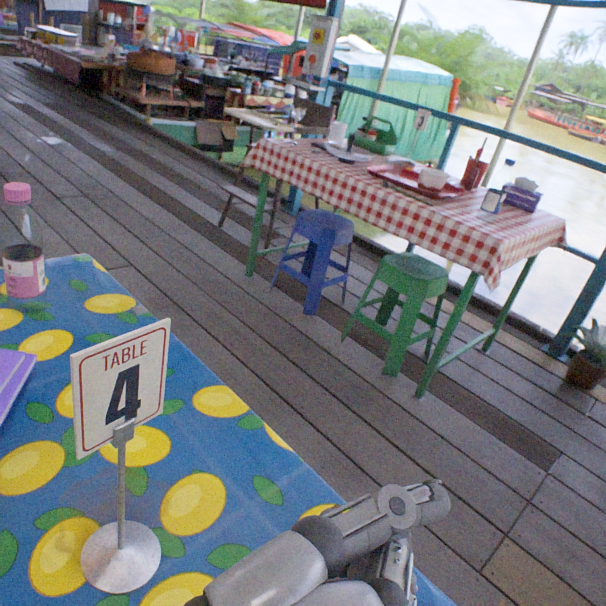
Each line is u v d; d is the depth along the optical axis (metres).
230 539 0.454
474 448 1.703
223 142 5.818
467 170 2.064
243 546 0.451
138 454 0.519
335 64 10.063
